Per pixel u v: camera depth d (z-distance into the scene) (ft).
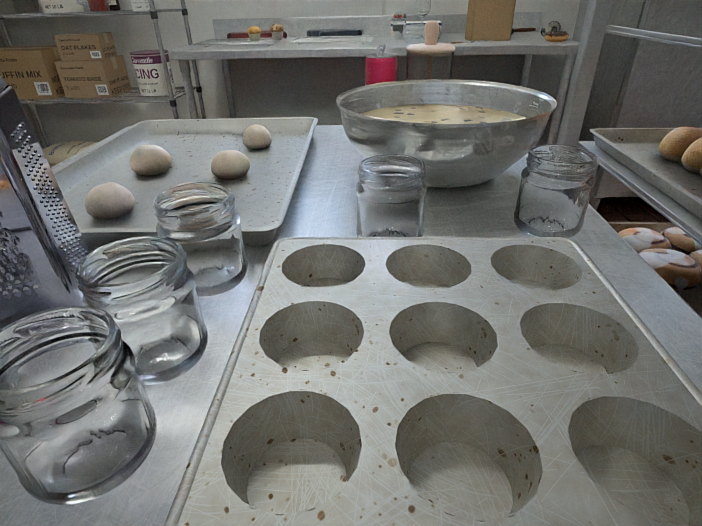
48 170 1.198
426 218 1.658
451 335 1.045
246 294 1.262
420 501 0.629
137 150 2.057
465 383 0.816
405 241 1.284
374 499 0.633
